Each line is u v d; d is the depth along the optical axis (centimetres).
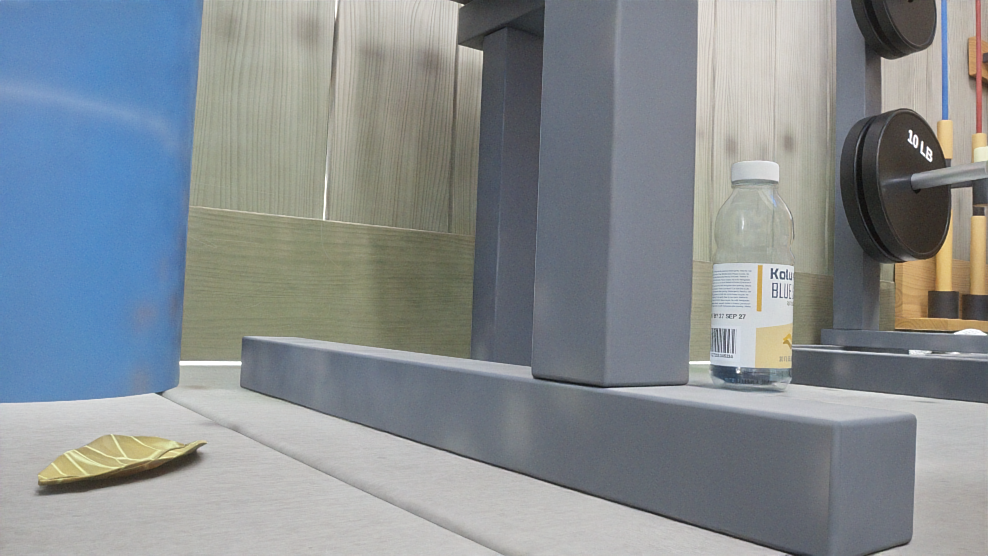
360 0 82.4
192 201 72.5
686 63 27.7
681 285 27.3
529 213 76.8
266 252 74.4
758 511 20.4
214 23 73.8
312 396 44.1
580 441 26.1
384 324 81.4
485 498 24.7
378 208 83.4
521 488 26.4
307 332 76.6
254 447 31.7
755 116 120.1
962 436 42.8
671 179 27.1
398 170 84.8
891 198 110.3
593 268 26.1
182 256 52.8
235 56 74.9
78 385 43.2
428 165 86.9
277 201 77.2
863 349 123.5
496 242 74.9
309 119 79.2
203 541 18.8
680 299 27.3
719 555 19.4
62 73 42.4
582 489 25.9
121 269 45.6
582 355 26.3
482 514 22.7
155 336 48.7
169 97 49.2
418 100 86.3
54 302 42.2
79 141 43.2
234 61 74.9
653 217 26.6
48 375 41.9
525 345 76.3
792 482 19.6
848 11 122.4
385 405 37.1
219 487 24.5
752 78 119.8
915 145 115.7
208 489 24.1
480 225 77.2
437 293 85.0
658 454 23.3
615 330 25.5
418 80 86.3
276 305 74.9
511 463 29.0
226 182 74.3
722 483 21.4
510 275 75.4
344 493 24.5
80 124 43.2
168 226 49.8
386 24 84.1
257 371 51.6
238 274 72.8
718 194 114.8
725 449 21.4
